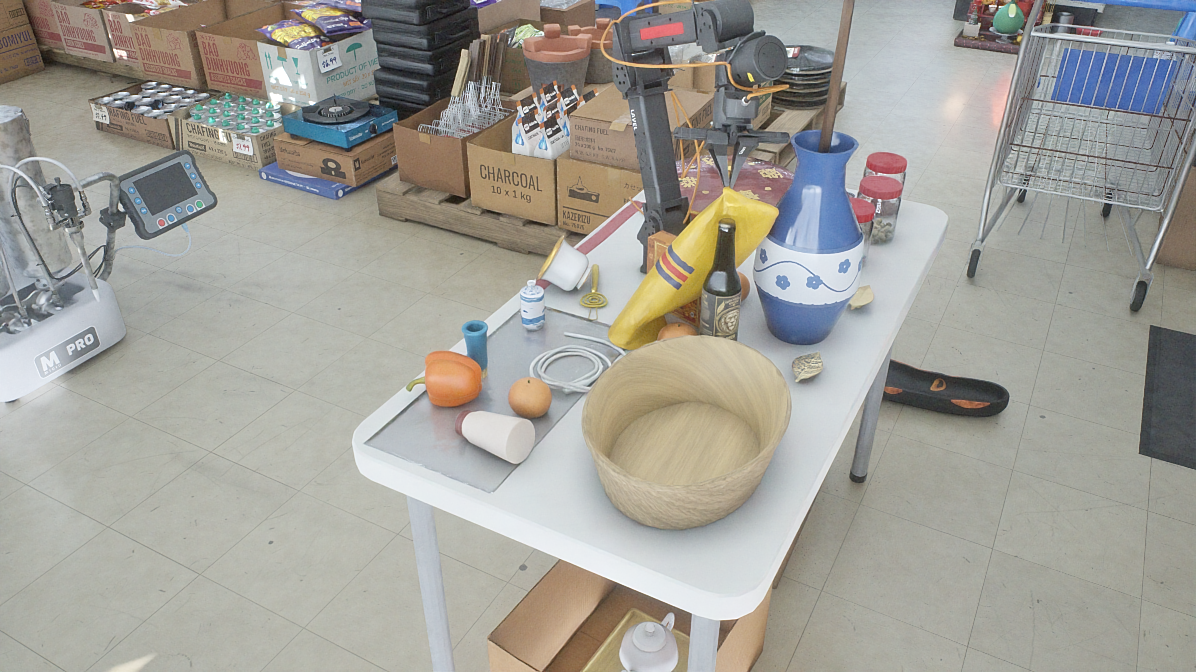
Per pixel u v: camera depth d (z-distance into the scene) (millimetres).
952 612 1958
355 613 1956
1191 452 2372
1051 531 2155
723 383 1353
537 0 4805
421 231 3441
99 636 1907
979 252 3100
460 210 3343
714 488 1102
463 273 3176
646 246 1673
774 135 1383
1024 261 3246
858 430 2465
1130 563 2073
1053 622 1936
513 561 2078
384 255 3285
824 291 1419
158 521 2184
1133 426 2479
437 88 3867
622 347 1491
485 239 3387
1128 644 1890
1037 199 3673
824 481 2299
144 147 4132
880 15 6024
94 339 2701
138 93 4343
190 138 4009
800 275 1410
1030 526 2169
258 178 3847
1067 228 3460
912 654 1869
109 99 4282
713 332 1449
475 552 2101
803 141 1407
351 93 4217
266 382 2647
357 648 1882
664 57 1576
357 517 2194
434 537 1438
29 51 4962
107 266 2861
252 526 2170
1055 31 5552
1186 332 2864
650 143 1591
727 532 1162
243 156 3900
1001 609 1965
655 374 1342
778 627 1926
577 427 1336
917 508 2219
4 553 2099
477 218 3318
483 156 3199
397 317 2939
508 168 3173
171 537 2140
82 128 4329
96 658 1862
